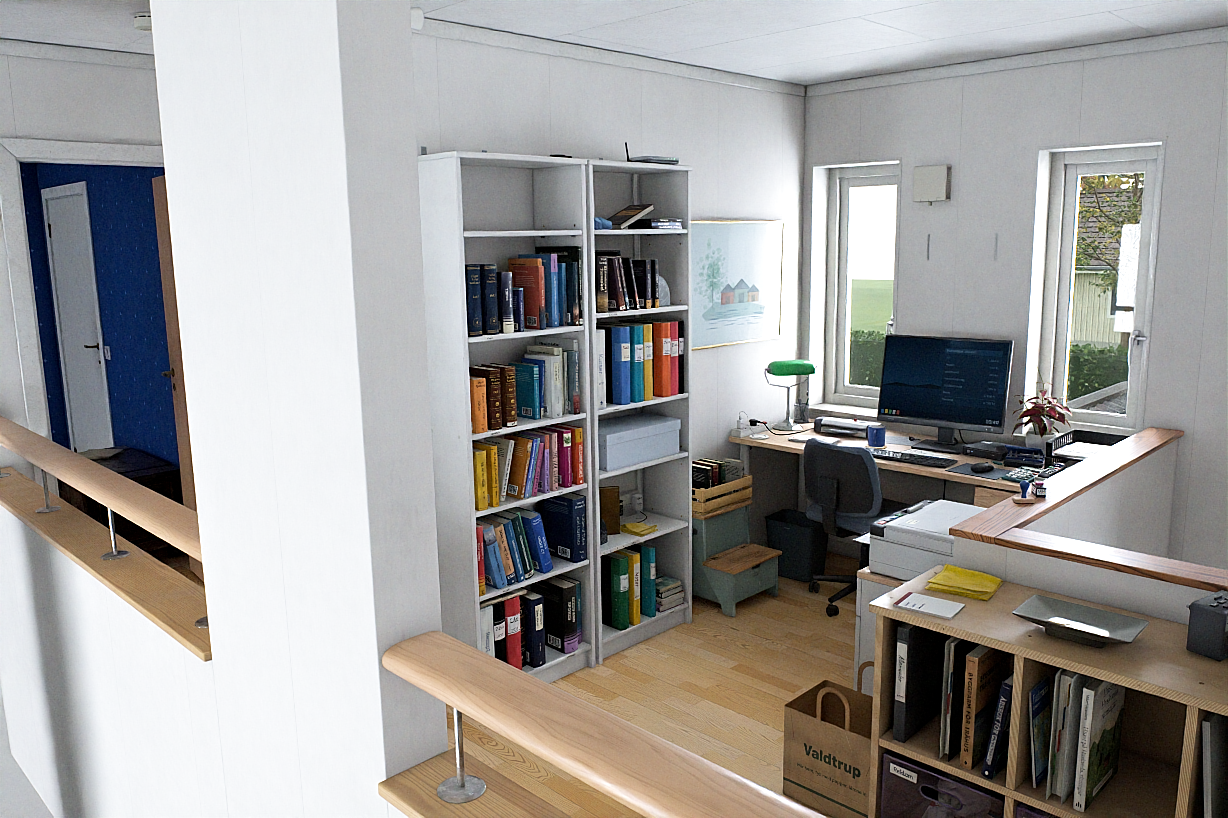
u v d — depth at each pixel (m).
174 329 4.681
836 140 4.817
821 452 4.167
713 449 4.692
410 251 1.382
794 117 4.864
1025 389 4.302
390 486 1.403
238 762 1.900
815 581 4.591
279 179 1.435
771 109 4.718
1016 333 4.298
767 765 3.095
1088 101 3.948
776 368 4.730
